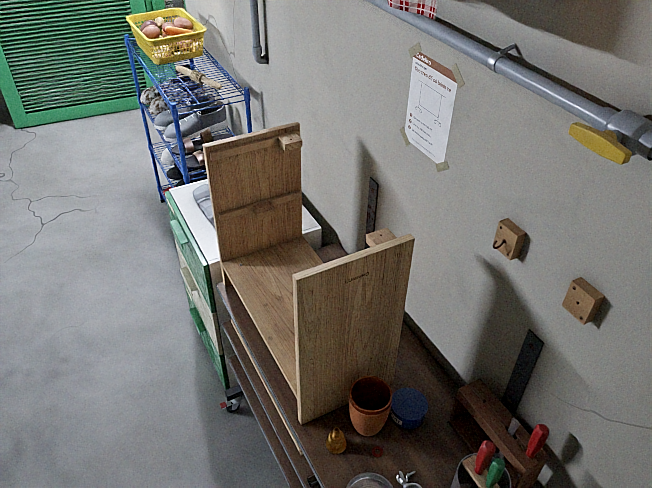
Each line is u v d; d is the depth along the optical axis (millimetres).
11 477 1838
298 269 1570
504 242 1038
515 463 1112
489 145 1029
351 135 1515
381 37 1242
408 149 1281
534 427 1162
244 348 1704
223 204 1472
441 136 1152
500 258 1099
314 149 1772
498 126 993
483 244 1135
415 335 1528
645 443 902
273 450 1641
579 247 907
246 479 1846
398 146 1316
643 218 784
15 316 2387
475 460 1103
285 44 1730
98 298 2475
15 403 2056
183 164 2089
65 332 2322
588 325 940
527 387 1144
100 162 3337
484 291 1180
